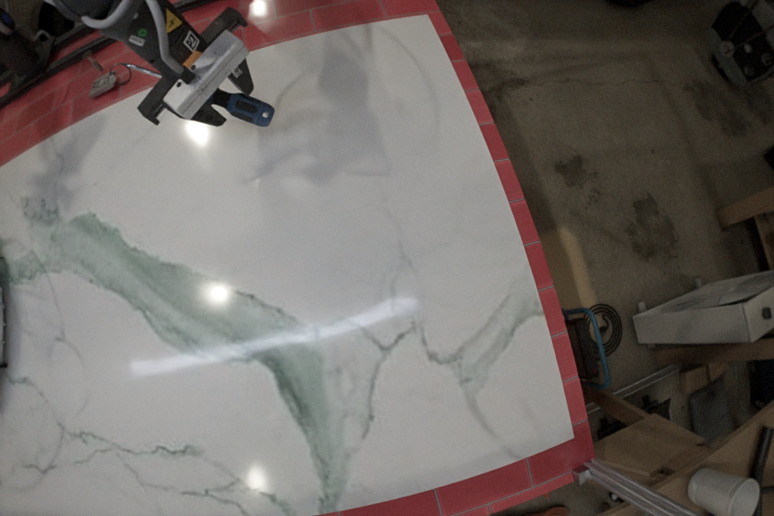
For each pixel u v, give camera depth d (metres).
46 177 0.462
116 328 0.415
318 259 0.435
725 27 1.226
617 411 0.843
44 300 0.420
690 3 1.595
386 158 0.462
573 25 1.468
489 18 1.456
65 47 0.526
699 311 0.828
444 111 0.477
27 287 0.424
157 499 0.371
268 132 0.470
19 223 0.445
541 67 1.400
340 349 0.415
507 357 0.413
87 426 0.386
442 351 0.415
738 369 1.135
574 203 1.271
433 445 0.393
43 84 0.507
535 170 1.295
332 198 0.451
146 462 0.381
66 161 0.467
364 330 0.419
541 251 0.440
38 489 0.359
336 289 0.428
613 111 1.363
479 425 0.398
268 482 0.381
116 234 0.441
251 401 0.401
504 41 1.426
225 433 0.393
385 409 0.401
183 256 0.435
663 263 1.228
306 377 0.408
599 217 1.261
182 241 0.439
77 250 0.436
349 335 0.418
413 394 0.405
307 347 0.415
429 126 0.472
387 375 0.409
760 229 1.062
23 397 0.389
